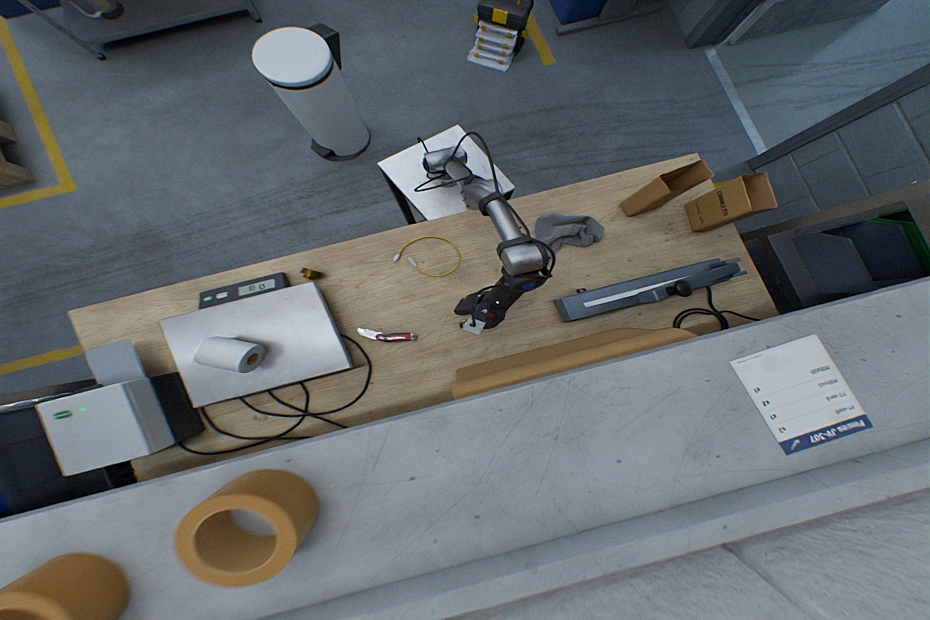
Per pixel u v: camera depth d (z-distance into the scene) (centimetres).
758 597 28.5
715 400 35.4
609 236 93.0
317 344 82.5
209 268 182.3
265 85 187.4
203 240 183.0
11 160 184.7
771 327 35.8
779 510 32.0
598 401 35.4
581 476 35.0
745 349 35.7
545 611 32.2
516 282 61.2
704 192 93.7
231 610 34.2
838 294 94.5
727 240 93.1
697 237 93.1
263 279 88.5
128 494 34.7
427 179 100.7
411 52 188.7
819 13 180.8
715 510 33.1
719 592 29.8
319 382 90.7
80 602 30.5
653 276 85.2
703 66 189.1
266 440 89.1
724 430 35.3
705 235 93.1
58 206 183.6
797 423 35.3
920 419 35.4
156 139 185.6
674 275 85.3
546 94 187.9
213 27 188.9
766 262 131.2
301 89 130.5
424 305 91.8
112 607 32.5
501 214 58.0
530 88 188.0
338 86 139.0
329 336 82.7
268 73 126.1
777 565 30.9
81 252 182.4
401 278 92.1
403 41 189.0
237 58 188.1
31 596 29.4
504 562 33.3
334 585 34.4
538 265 56.2
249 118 186.5
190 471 35.6
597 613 30.7
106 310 91.4
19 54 187.6
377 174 185.3
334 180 185.0
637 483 35.0
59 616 29.3
